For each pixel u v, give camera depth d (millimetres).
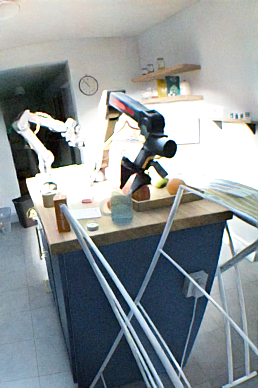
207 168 1980
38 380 1319
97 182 1103
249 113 1174
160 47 1880
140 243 734
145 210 750
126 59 2361
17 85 4770
